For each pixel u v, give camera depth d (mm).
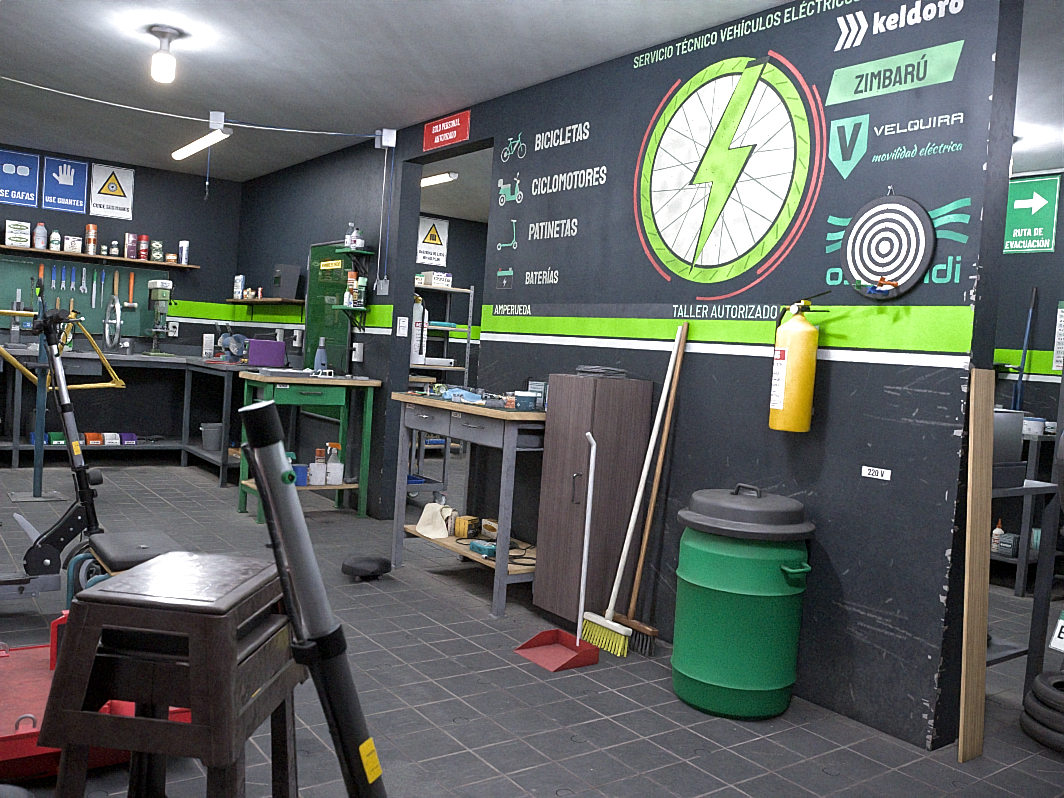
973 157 2621
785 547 2803
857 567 2894
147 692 1382
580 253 4080
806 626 3045
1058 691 2772
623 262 3845
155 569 1522
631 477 3641
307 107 5140
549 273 4262
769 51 3239
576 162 4122
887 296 2818
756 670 2795
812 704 3001
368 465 5626
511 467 3705
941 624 2659
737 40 3364
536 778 2344
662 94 3681
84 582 3430
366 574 4123
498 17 3534
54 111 5630
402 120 5296
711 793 2325
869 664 2848
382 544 4937
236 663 1376
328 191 6370
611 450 3567
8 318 6903
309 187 6653
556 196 4235
